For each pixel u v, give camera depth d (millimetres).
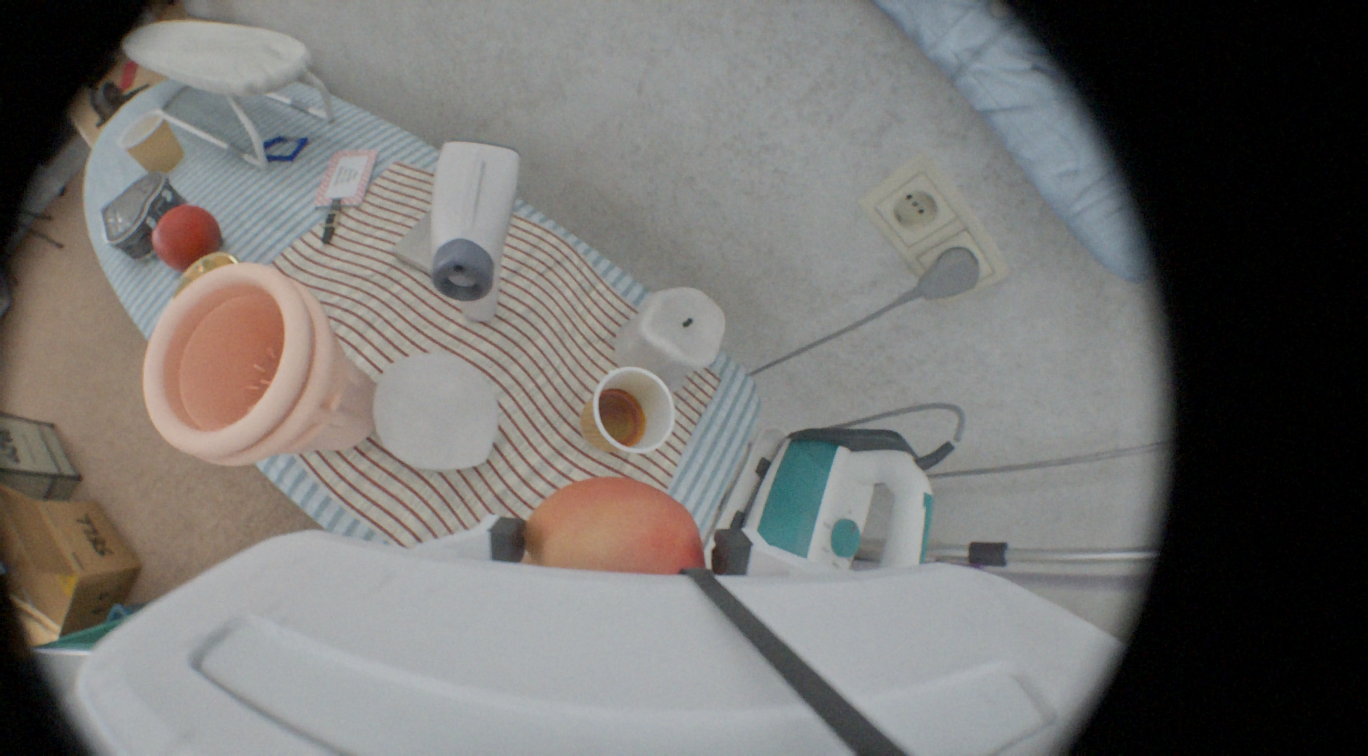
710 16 185
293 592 55
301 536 78
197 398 119
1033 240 152
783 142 248
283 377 111
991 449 323
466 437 185
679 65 237
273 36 174
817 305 371
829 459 316
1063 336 174
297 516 903
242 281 114
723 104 249
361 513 224
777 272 371
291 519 896
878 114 178
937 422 367
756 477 346
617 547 103
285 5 290
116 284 188
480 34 284
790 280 368
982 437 324
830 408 494
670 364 240
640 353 257
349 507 223
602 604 62
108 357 757
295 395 117
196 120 235
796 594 61
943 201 188
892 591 56
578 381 289
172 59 140
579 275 311
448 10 264
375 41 333
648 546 105
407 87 398
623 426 270
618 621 57
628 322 296
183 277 174
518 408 271
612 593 65
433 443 180
